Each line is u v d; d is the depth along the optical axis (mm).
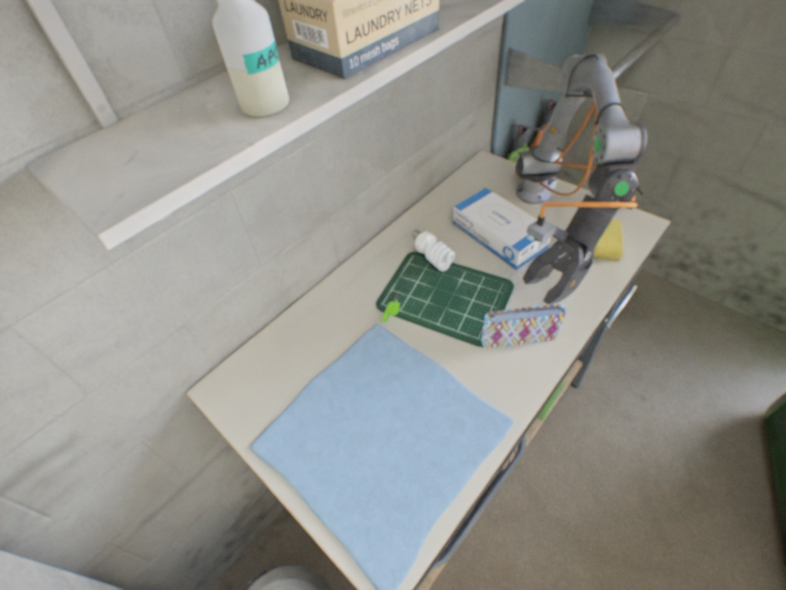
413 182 1301
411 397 930
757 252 1816
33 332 696
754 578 1385
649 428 1713
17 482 792
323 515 794
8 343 677
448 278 1137
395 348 1011
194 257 855
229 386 990
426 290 1117
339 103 635
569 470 1639
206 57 703
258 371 1009
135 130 613
